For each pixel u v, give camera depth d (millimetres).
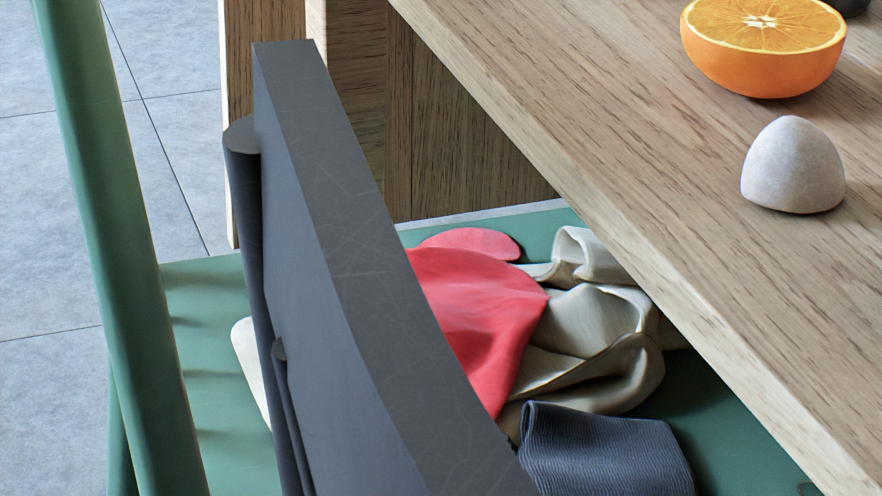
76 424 1731
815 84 697
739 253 591
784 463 938
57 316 1928
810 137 614
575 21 799
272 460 951
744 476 928
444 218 2126
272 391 495
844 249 592
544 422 937
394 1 876
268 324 483
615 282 1059
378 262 346
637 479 904
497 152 1473
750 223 611
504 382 969
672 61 752
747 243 598
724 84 705
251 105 1390
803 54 682
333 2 1229
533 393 972
